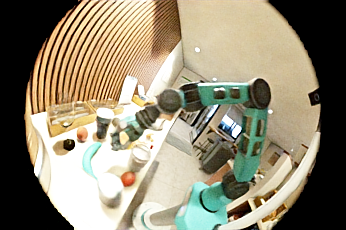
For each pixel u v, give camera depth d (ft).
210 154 6.235
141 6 0.801
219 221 0.539
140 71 2.856
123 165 0.990
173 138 8.936
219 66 4.363
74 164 0.470
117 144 0.739
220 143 5.681
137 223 1.231
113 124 1.457
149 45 2.277
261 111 0.566
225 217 0.607
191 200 0.879
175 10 1.558
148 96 4.104
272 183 1.019
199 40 3.085
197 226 0.466
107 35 0.910
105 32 0.796
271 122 4.512
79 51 0.625
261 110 0.566
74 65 0.697
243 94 0.625
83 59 0.800
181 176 4.712
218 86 0.685
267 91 0.495
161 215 1.274
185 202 0.904
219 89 0.722
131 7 0.702
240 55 2.350
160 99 0.700
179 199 3.070
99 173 0.651
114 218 0.307
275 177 0.966
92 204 0.291
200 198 0.951
